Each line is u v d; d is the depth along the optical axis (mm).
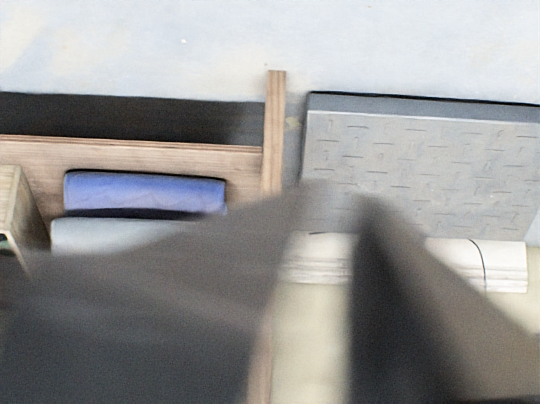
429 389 93
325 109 2062
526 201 2342
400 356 103
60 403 61
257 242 103
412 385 97
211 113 2194
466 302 104
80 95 2152
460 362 88
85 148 1957
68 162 2007
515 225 2449
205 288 87
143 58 2028
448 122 2068
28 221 2102
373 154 2192
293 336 2545
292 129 2234
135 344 63
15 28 1953
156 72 2068
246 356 64
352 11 1870
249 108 2170
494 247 2651
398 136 2124
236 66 2038
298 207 119
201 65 2041
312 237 2653
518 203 2352
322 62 2014
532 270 2649
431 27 1898
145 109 2191
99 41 1983
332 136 2137
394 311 109
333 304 2590
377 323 114
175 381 62
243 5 1869
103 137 2299
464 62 1988
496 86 2053
